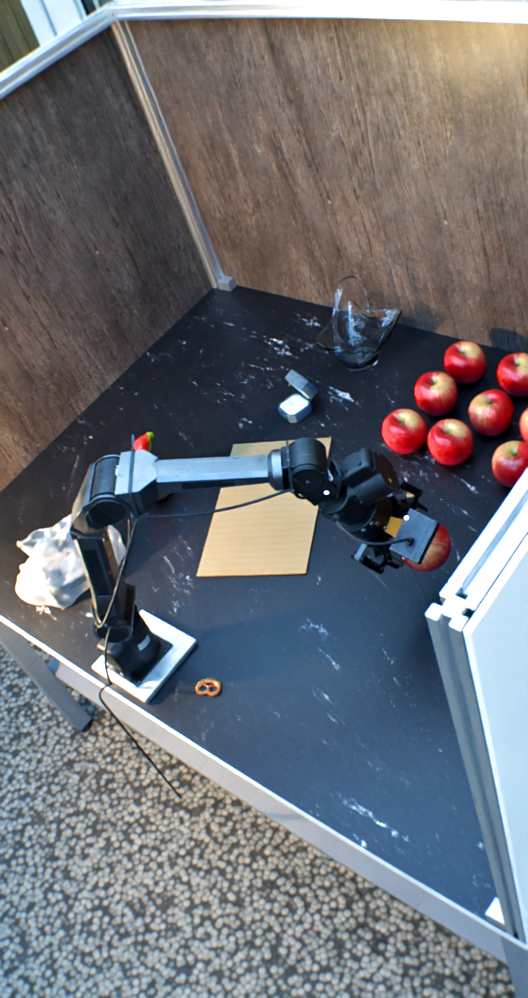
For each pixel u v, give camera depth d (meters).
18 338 1.919
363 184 1.778
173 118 1.977
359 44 1.535
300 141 1.797
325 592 1.585
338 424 1.856
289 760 1.390
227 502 1.788
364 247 1.909
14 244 1.837
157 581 1.707
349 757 1.367
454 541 1.582
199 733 1.465
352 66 1.580
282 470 1.245
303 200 1.918
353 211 1.851
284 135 1.811
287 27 1.602
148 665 1.562
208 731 1.463
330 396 1.919
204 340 2.173
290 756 1.395
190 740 1.461
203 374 2.086
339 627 1.529
